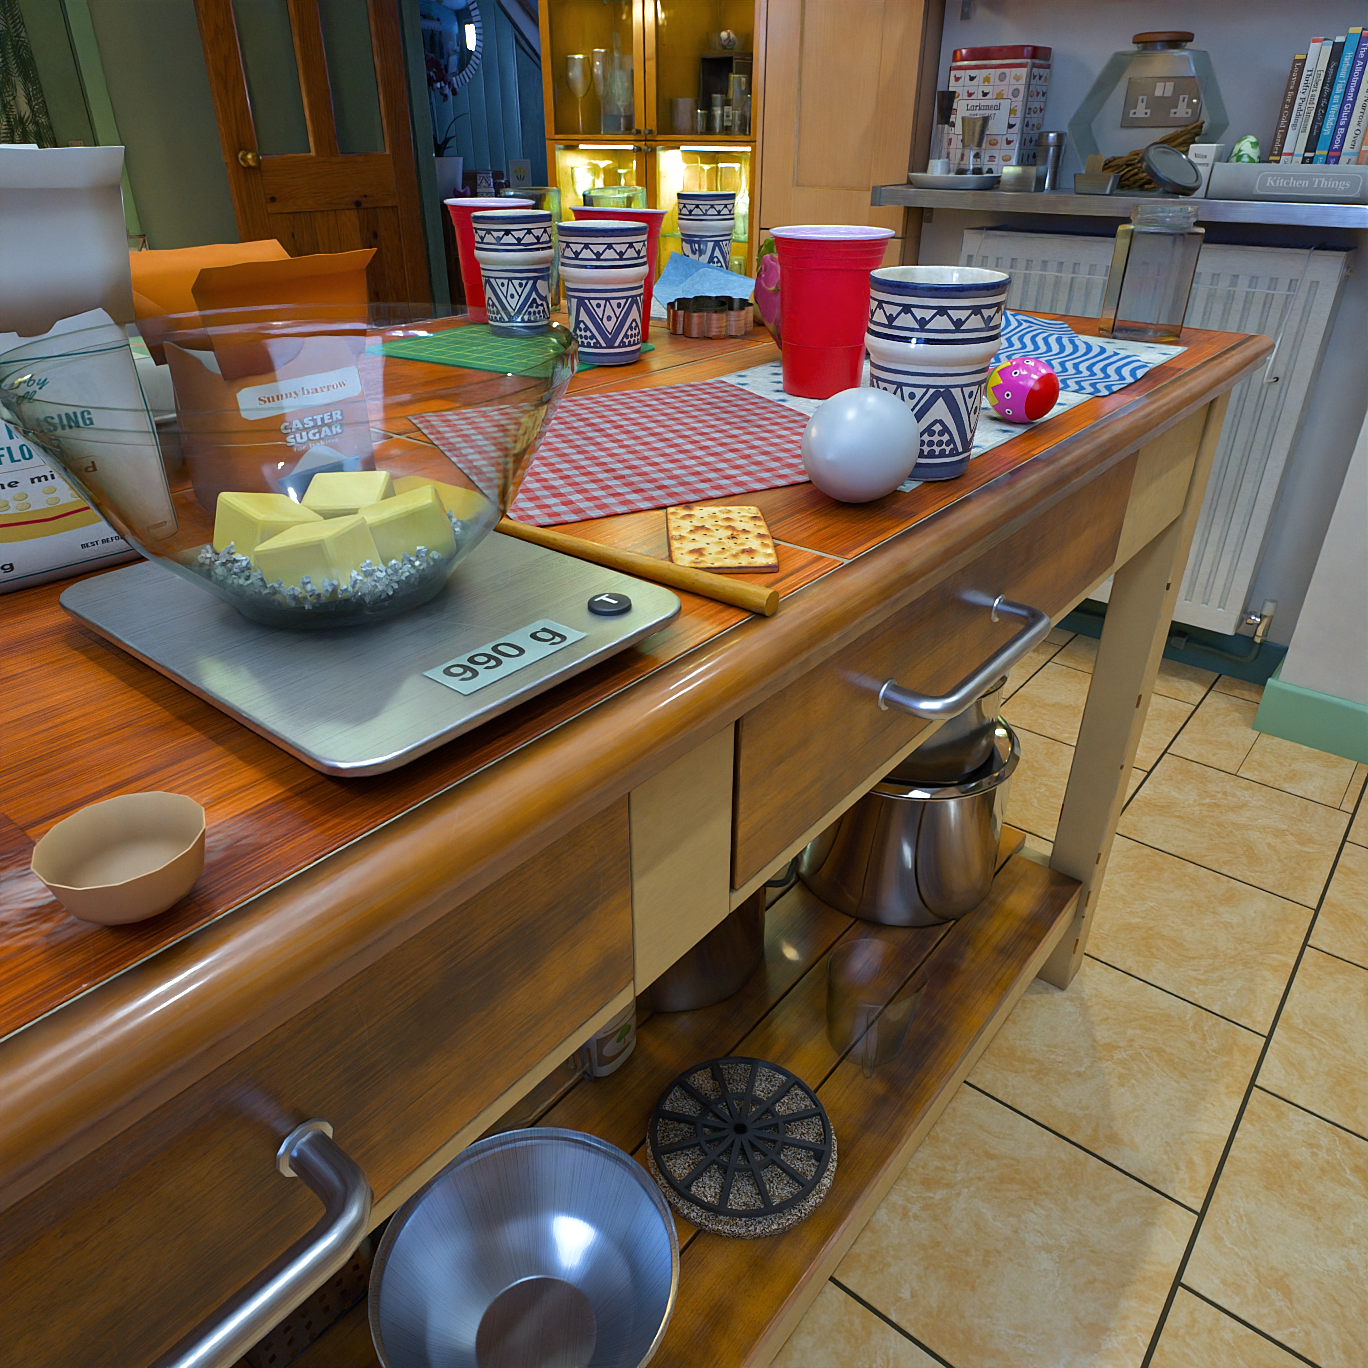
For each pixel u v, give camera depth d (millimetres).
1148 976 1465
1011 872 1363
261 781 329
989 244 2138
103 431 463
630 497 578
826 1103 1040
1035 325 1048
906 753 664
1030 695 2192
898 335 566
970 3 2098
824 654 467
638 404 770
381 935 292
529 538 511
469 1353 818
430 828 308
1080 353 913
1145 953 1506
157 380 585
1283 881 1651
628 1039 1074
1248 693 2201
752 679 413
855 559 499
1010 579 713
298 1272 291
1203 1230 1127
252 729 331
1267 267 1840
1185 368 898
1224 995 1434
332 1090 336
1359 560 1846
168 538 504
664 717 377
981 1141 1226
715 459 645
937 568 530
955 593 638
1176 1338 1027
